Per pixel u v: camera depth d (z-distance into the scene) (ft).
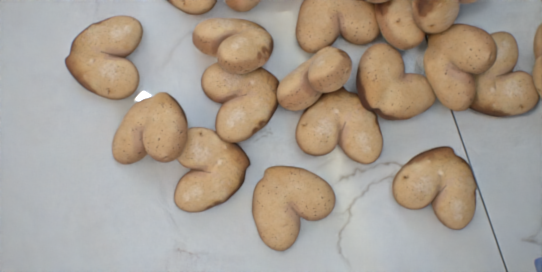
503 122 4.101
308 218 3.965
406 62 4.111
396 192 3.978
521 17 4.118
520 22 4.117
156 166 4.095
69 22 4.118
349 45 4.114
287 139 4.099
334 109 3.958
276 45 4.114
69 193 4.091
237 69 3.804
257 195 3.958
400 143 4.098
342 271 4.079
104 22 3.996
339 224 4.086
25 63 4.111
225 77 3.943
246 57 3.799
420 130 4.100
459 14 4.118
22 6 4.120
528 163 4.095
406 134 4.100
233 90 3.946
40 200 4.090
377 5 3.929
